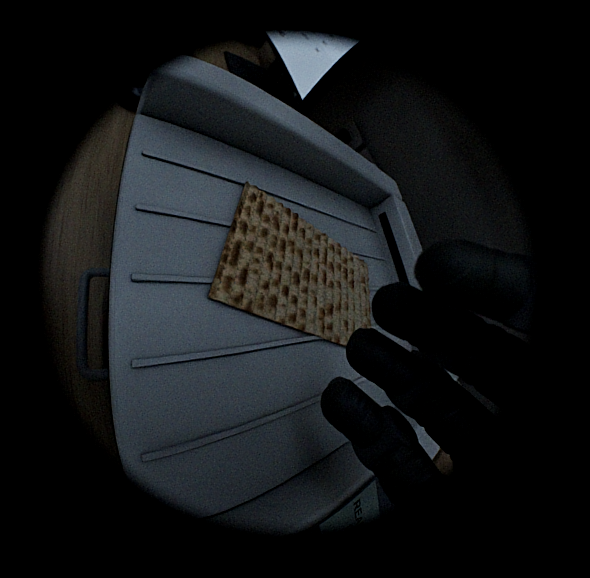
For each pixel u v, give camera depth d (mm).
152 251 123
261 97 176
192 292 131
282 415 139
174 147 154
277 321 159
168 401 105
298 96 464
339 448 163
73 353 200
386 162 470
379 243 319
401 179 447
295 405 148
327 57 390
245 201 177
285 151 213
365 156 491
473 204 348
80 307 182
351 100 529
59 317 200
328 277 211
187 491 94
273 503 108
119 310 104
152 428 97
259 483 117
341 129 511
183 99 144
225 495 104
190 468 100
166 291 122
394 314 50
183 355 115
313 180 261
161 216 133
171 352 114
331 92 578
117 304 104
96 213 254
